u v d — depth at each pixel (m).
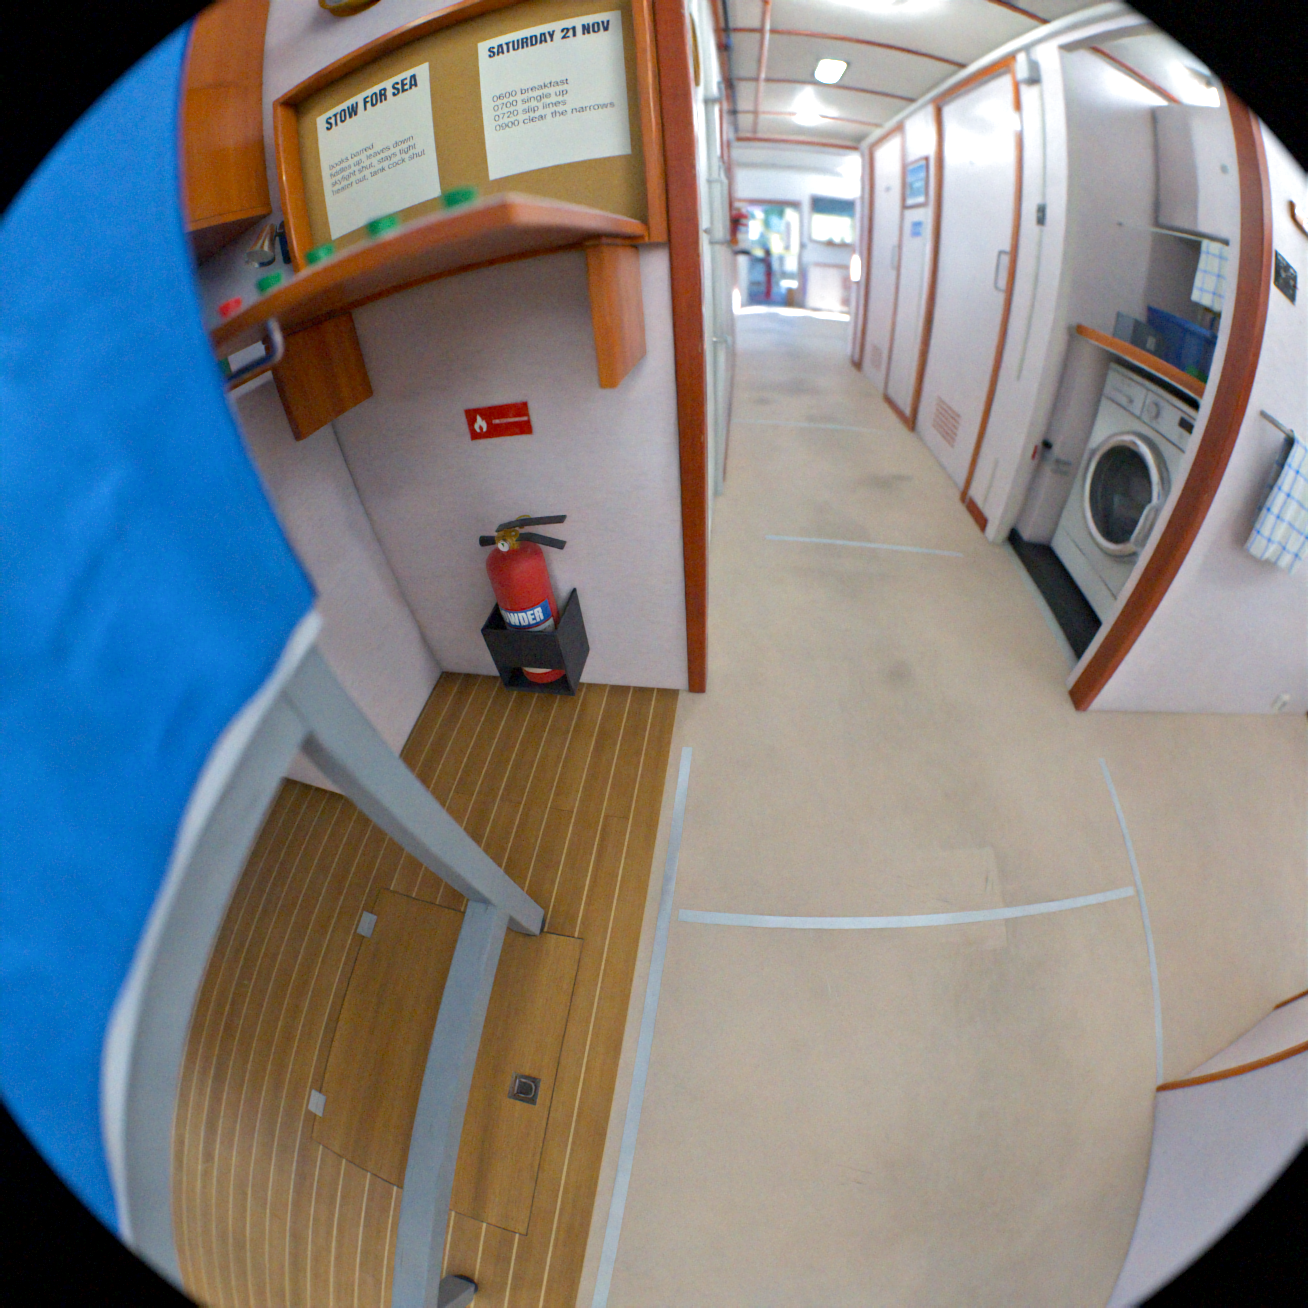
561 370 0.654
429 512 0.874
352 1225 0.298
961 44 0.439
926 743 1.011
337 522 0.801
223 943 0.677
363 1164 0.413
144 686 0.148
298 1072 0.518
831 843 0.873
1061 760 0.931
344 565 0.839
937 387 1.973
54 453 0.073
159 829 0.144
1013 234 0.951
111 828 0.112
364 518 0.880
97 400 0.086
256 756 0.240
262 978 0.644
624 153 0.393
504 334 0.612
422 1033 0.628
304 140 0.295
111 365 0.087
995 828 0.846
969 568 1.461
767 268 7.829
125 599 0.133
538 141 0.376
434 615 1.090
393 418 0.724
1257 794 0.696
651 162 0.376
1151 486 0.824
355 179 0.381
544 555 0.925
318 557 0.763
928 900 0.767
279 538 0.241
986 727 1.023
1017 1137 0.400
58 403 0.065
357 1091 0.522
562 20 0.215
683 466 0.745
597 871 0.863
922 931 0.727
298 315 0.319
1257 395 0.332
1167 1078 0.337
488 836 0.916
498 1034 0.642
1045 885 0.737
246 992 0.611
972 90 0.704
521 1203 0.414
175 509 0.153
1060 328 0.943
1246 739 0.832
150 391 0.119
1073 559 1.293
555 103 0.330
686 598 0.947
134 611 0.140
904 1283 0.230
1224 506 0.524
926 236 1.648
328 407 0.586
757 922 0.778
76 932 0.074
